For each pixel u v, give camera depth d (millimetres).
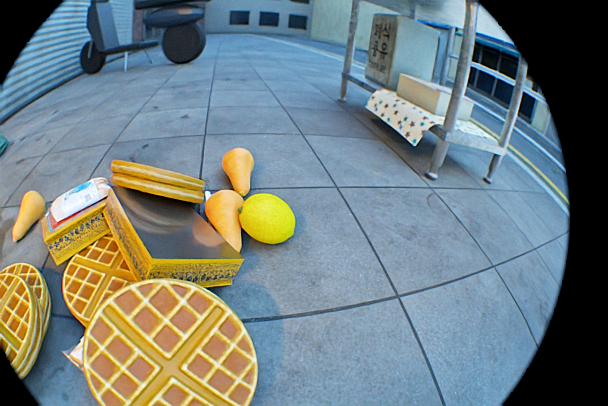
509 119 589
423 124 654
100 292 300
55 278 334
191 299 245
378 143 852
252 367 239
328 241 465
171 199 431
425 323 337
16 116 1208
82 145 716
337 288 388
